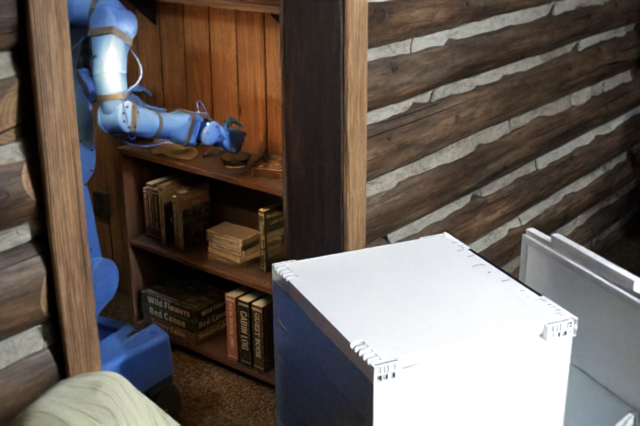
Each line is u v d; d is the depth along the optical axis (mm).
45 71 1795
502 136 3535
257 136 3416
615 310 2445
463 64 3150
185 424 3199
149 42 3636
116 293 4184
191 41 3491
